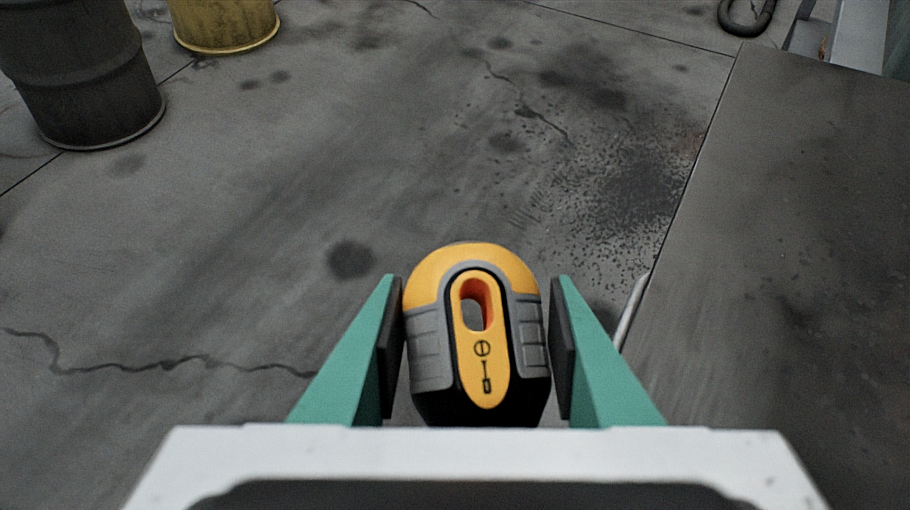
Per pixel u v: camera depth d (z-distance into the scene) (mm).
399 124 2010
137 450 1295
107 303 1527
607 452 76
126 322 1494
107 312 1511
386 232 1708
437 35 2359
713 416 388
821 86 623
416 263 1641
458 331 143
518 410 143
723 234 488
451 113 2056
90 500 1227
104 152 1877
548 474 73
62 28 1620
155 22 2352
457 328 143
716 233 488
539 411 149
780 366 413
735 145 559
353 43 2305
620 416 109
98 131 1844
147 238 1665
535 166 1902
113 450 1293
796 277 461
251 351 1455
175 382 1397
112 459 1281
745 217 501
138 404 1360
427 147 1942
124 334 1472
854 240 488
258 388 1394
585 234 1728
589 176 1881
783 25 2493
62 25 1616
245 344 1466
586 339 133
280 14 2419
